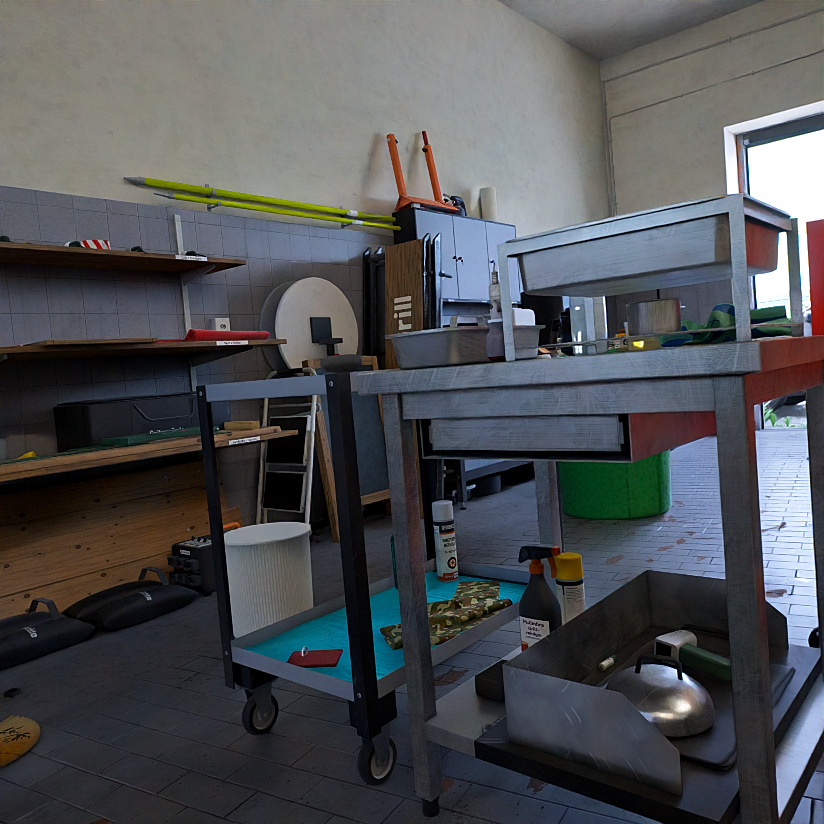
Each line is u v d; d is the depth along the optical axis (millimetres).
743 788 983
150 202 3444
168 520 3359
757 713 962
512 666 1222
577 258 1072
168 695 2028
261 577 2367
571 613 1658
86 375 3177
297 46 4178
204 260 3279
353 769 1567
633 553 3058
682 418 1243
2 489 2905
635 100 6992
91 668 2278
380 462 4010
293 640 1810
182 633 2532
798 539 3061
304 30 4223
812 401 1351
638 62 6939
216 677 2125
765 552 2913
